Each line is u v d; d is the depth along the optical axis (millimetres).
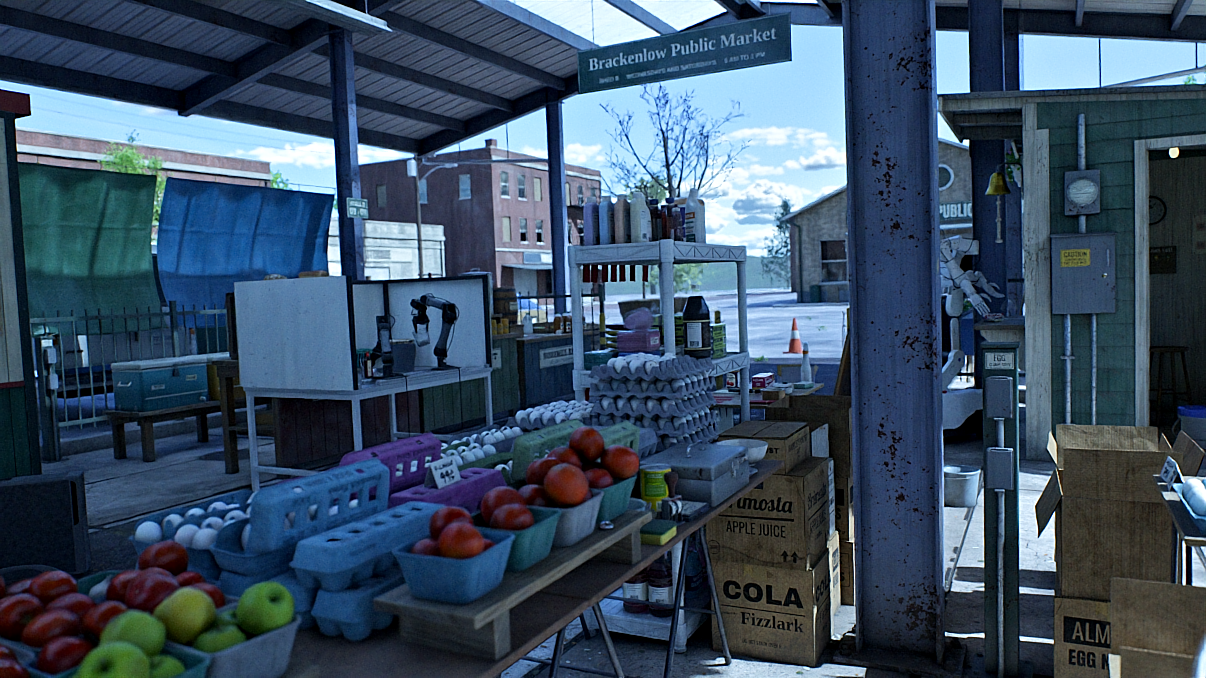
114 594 1338
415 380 5519
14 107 4475
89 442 7637
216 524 1573
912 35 2722
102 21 9659
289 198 10016
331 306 5066
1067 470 2489
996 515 2666
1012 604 2662
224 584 1470
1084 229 5490
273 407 6118
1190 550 2067
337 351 5075
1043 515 2658
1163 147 5315
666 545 1792
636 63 8765
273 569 1488
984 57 7274
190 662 1045
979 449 6227
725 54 8324
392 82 13398
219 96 11674
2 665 1047
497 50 13099
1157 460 2384
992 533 2675
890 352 2825
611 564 1677
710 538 2937
